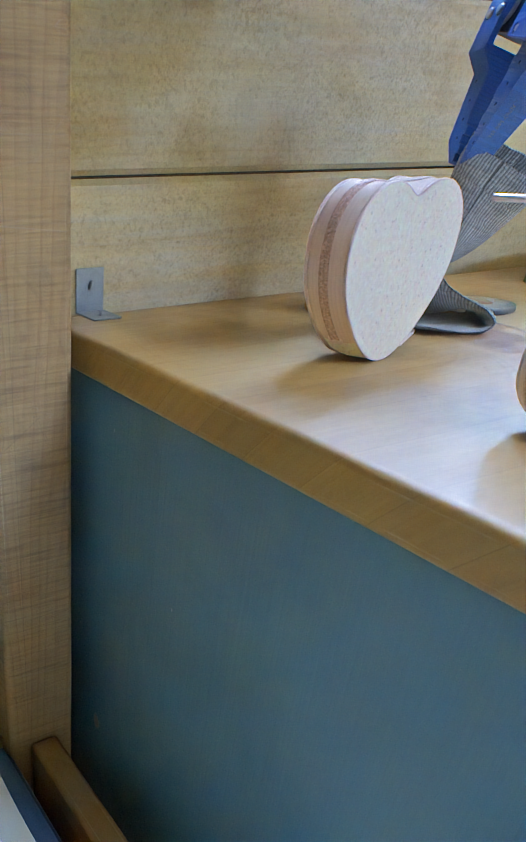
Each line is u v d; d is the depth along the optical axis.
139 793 0.630
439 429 0.333
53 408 0.495
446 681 0.299
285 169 0.569
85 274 0.533
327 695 0.369
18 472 0.509
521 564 0.247
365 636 0.334
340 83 0.549
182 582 0.470
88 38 0.456
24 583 0.564
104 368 0.473
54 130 0.404
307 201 0.589
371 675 0.337
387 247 0.388
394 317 0.422
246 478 0.382
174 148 0.517
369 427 0.336
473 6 0.566
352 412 0.354
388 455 0.307
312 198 0.590
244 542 0.399
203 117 0.515
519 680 0.268
